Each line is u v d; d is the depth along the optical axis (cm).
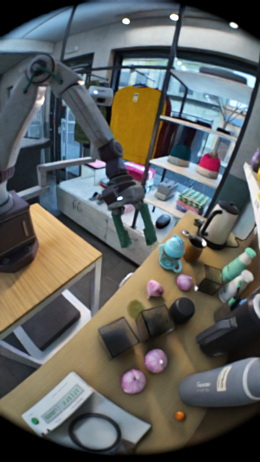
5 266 47.8
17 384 67.4
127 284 55.6
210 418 20.5
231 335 30.1
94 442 15.7
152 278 59.4
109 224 167.4
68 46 161.3
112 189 28.4
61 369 30.8
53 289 50.1
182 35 94.4
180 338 42.5
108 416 22.4
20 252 53.4
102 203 175.5
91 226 188.3
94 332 40.7
